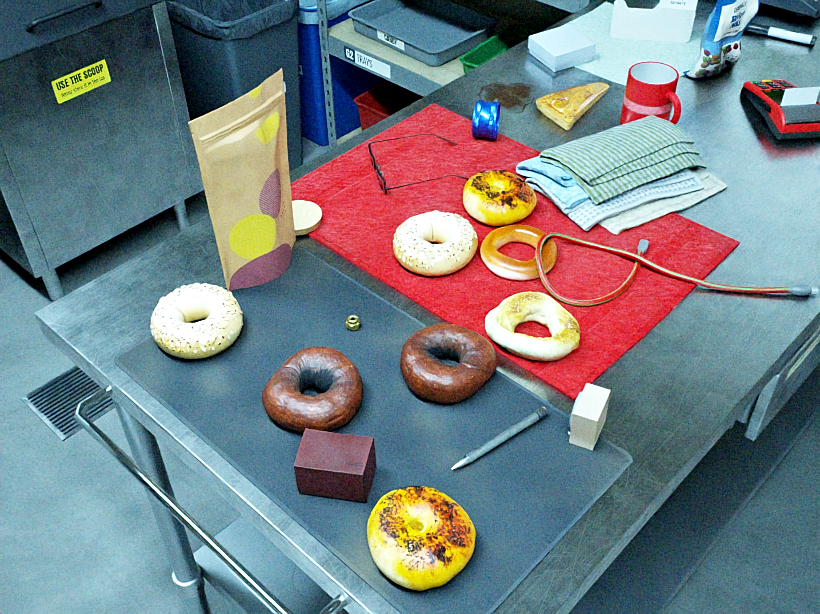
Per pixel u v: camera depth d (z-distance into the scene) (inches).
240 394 41.98
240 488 38.18
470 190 51.35
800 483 80.70
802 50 66.53
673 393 41.78
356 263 48.88
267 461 39.05
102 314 46.43
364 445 37.07
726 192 53.51
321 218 51.95
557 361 43.15
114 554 76.40
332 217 52.01
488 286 47.29
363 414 40.95
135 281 48.34
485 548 35.68
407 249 47.50
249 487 38.21
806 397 75.23
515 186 51.31
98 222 96.82
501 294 46.80
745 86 61.63
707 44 61.49
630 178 51.84
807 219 51.42
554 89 62.98
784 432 72.51
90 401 43.00
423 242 47.71
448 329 42.77
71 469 83.12
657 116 57.26
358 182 54.63
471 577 34.75
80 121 89.53
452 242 47.62
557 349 42.18
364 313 45.98
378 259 49.10
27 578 74.89
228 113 41.23
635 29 67.77
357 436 37.43
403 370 41.49
